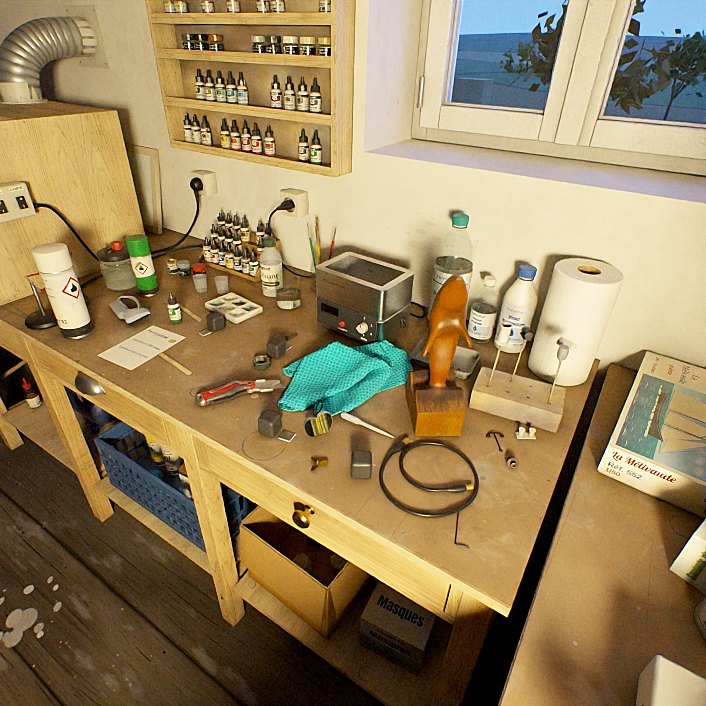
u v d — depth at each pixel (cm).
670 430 74.8
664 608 56.8
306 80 109.8
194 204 152.0
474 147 119.6
